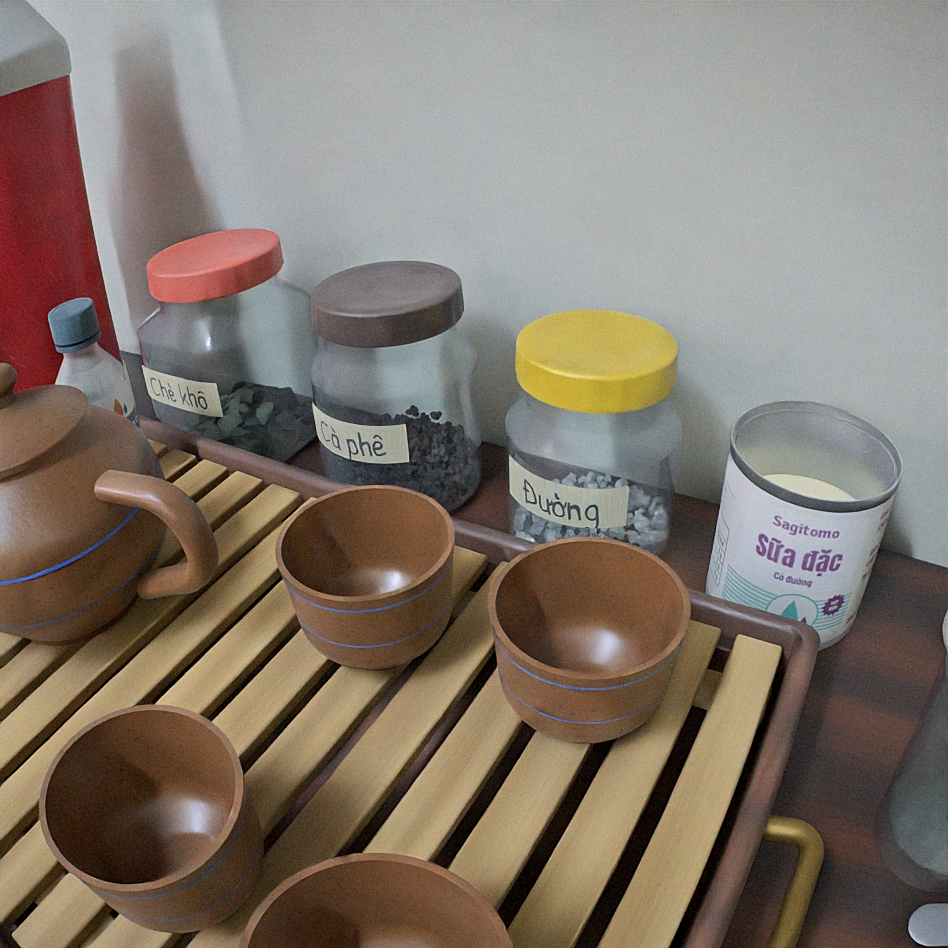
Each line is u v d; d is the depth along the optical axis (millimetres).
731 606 279
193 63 438
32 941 169
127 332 622
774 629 271
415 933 172
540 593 254
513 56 347
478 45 352
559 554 250
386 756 237
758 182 325
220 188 485
